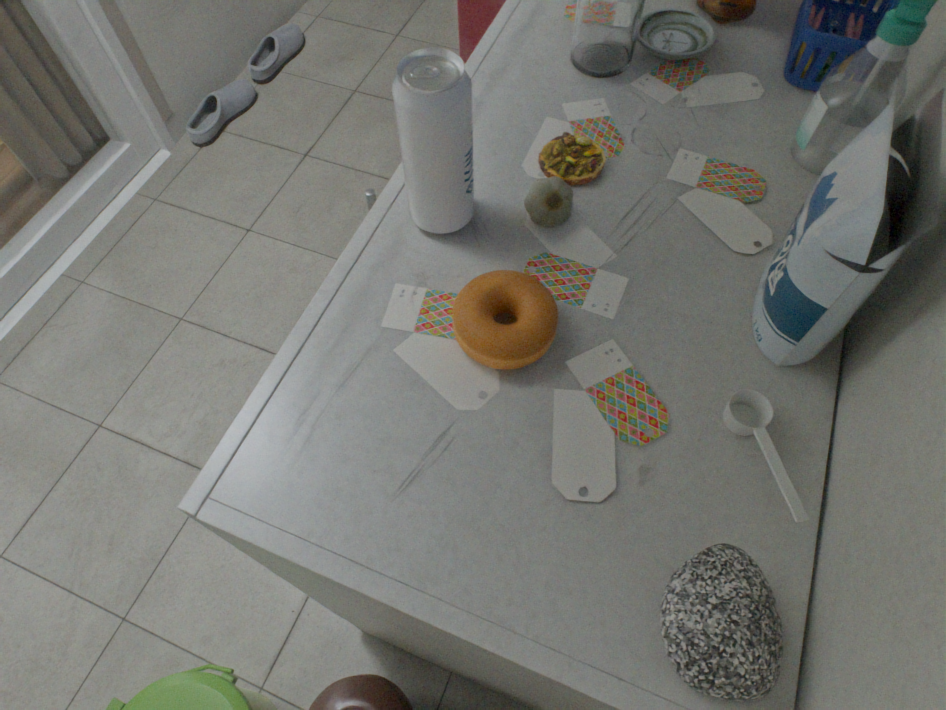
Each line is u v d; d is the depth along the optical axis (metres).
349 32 2.049
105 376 1.414
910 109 0.600
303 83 1.922
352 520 0.482
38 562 1.208
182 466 1.301
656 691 0.420
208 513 0.488
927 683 0.301
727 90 0.726
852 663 0.371
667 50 0.753
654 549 0.466
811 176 0.655
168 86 1.705
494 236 0.623
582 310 0.576
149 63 1.622
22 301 1.515
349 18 2.088
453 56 0.504
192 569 1.195
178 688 0.886
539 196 0.603
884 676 0.336
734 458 0.501
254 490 0.496
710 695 0.400
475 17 1.122
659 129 0.696
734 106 0.713
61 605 1.167
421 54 0.508
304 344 0.569
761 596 0.416
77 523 1.245
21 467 1.307
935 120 0.420
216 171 1.737
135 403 1.377
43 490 1.281
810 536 0.469
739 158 0.671
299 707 1.075
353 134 1.801
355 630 1.134
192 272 1.559
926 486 0.358
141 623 1.148
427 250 0.616
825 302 0.458
